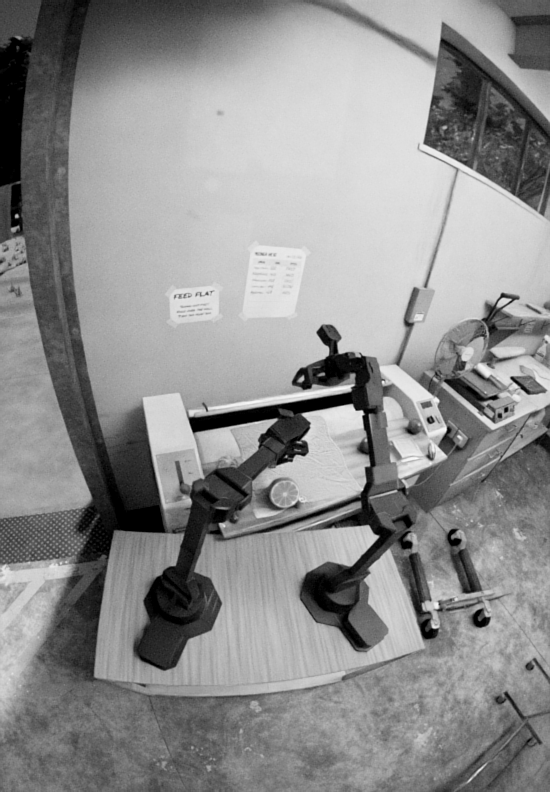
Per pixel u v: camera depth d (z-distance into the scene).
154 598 0.755
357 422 1.412
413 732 0.927
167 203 0.936
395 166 1.146
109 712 0.897
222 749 0.859
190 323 1.228
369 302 1.532
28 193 0.657
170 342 1.238
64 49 0.485
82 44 0.506
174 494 0.973
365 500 0.617
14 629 1.070
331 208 1.168
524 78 0.983
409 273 1.525
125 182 0.841
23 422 2.279
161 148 0.822
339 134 0.991
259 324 1.359
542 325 2.632
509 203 1.511
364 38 0.755
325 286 1.378
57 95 0.573
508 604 1.513
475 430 1.725
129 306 1.086
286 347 1.489
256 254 1.169
